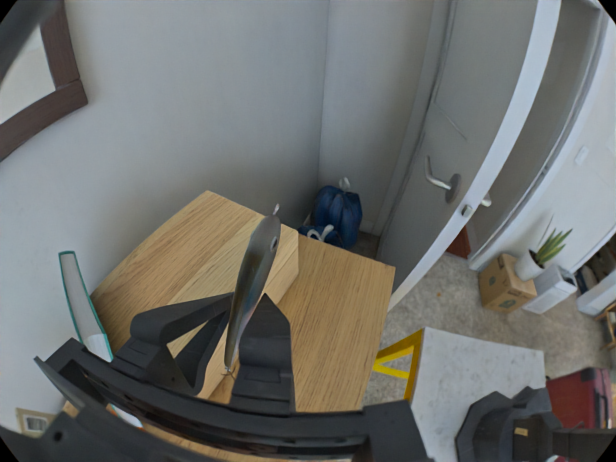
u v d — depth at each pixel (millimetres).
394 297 566
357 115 1000
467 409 233
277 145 750
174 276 221
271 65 509
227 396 216
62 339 163
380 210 1379
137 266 225
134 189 291
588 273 907
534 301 906
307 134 982
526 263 822
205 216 298
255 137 602
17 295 89
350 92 921
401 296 548
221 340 195
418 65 675
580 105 283
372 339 285
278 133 722
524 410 146
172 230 275
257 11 338
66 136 138
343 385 237
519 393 213
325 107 1039
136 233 321
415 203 691
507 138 182
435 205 448
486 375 275
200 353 88
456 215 308
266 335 67
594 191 423
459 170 320
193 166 417
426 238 429
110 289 193
